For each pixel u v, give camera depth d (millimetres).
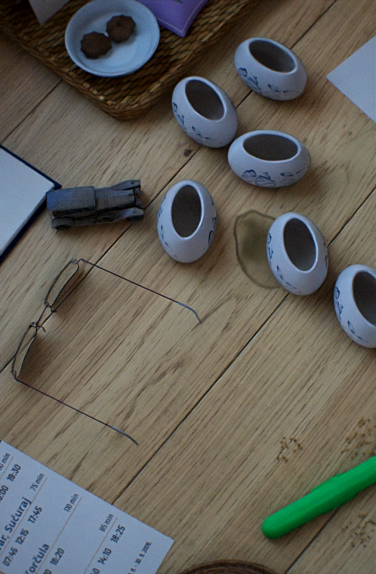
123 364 923
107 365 923
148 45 1002
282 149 977
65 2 1033
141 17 1006
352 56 1016
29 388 918
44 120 999
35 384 919
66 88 1010
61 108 1003
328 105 1000
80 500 885
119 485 890
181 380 918
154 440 902
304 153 938
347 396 911
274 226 923
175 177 978
